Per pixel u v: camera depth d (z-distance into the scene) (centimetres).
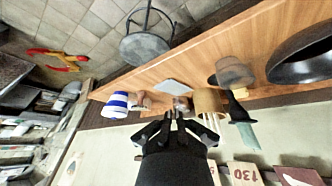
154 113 63.8
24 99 166.3
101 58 131.5
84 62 138.4
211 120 35.4
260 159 31.2
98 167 70.7
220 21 74.6
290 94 33.2
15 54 126.2
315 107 30.2
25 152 178.1
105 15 86.7
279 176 25.5
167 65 28.5
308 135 28.4
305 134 28.8
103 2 78.6
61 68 147.0
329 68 22.5
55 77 171.2
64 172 92.7
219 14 78.8
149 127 17.8
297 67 24.8
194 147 13.4
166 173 8.8
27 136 185.8
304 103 31.4
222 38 21.0
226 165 34.8
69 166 92.9
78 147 102.1
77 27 95.9
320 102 30.1
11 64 134.9
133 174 52.9
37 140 192.5
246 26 18.8
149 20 90.0
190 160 10.0
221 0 77.0
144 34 49.6
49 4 79.9
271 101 35.0
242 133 23.5
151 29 97.2
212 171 33.7
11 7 81.9
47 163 127.4
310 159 26.4
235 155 34.8
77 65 143.9
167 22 91.5
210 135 15.0
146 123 65.7
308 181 23.0
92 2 78.7
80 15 86.7
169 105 59.9
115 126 81.5
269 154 30.7
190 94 45.9
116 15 86.6
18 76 125.1
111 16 87.3
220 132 32.1
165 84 35.6
